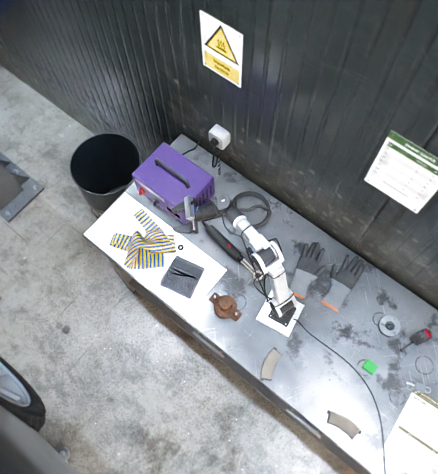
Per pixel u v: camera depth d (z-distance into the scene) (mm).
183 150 2334
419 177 1481
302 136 1738
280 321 1981
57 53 2729
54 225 3185
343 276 2045
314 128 1654
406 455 1795
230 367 2612
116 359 2839
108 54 2295
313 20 1291
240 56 1618
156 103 2354
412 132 1361
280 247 2117
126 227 2179
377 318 1996
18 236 3160
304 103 1586
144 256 2120
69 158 3383
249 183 2255
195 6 1580
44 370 2824
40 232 3167
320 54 1369
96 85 2704
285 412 2517
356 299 2029
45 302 2983
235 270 2091
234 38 1567
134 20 1902
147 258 2116
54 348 2872
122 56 2212
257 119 1853
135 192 2251
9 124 3507
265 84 1649
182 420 2700
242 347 1963
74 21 2268
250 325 1997
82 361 2839
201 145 2377
